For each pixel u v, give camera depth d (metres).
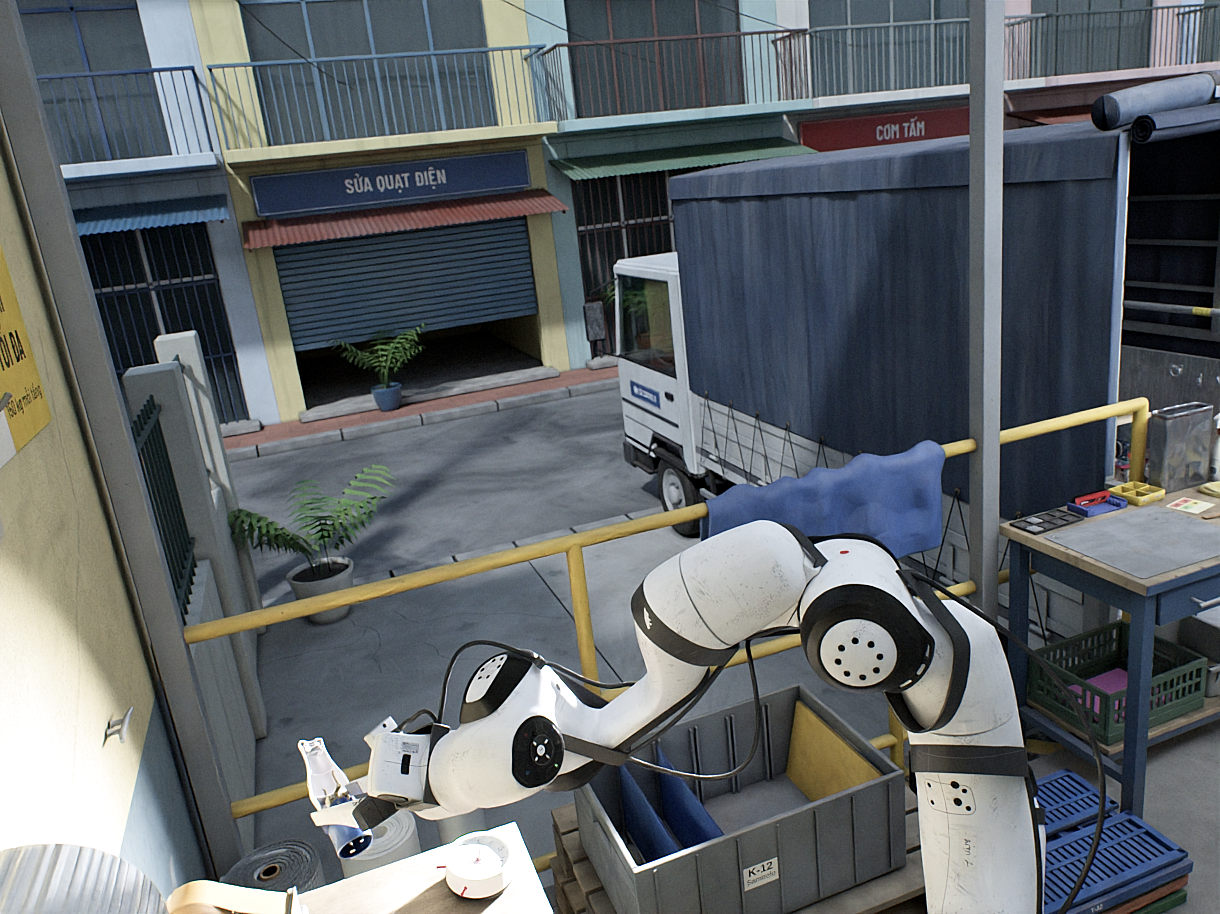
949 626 0.867
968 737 0.880
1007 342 3.395
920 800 0.945
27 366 1.505
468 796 0.942
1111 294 2.935
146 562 1.862
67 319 1.714
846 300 4.309
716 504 2.342
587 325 7.470
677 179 5.766
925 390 3.903
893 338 4.036
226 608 4.794
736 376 5.555
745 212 5.033
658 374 6.871
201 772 2.000
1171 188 4.572
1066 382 3.169
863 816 1.844
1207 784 2.613
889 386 4.122
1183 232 4.563
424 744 0.998
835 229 4.280
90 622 1.567
